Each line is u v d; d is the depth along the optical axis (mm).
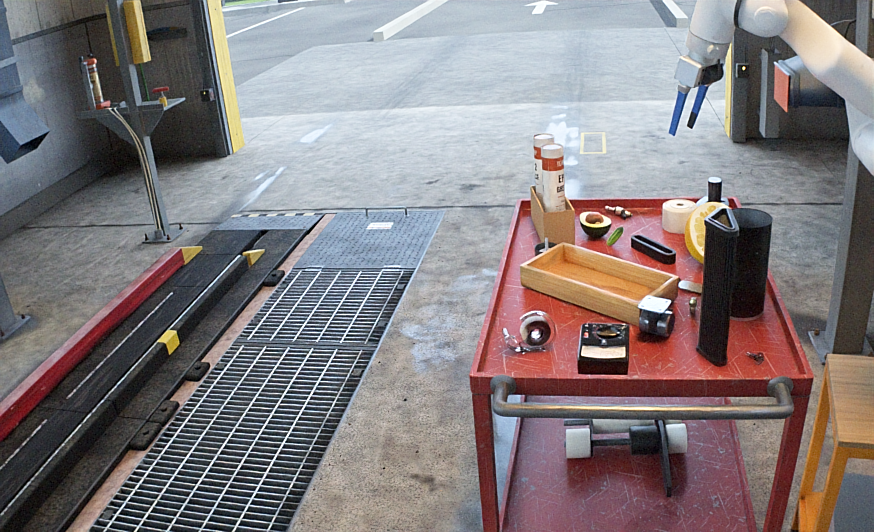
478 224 3952
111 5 3676
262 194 4741
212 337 3043
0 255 4252
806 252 3290
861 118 1266
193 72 5513
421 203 4313
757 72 4730
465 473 2209
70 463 2281
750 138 4913
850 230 2317
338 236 3983
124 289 3312
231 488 2260
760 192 4008
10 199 4652
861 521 1500
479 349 1391
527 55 8312
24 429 2513
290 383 2741
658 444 1902
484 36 9878
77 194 5220
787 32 1223
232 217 4376
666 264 1691
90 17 5427
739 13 1139
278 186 4855
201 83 5540
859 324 2443
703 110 5645
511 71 7547
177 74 5545
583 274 1662
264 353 2963
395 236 3909
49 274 3898
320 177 4937
